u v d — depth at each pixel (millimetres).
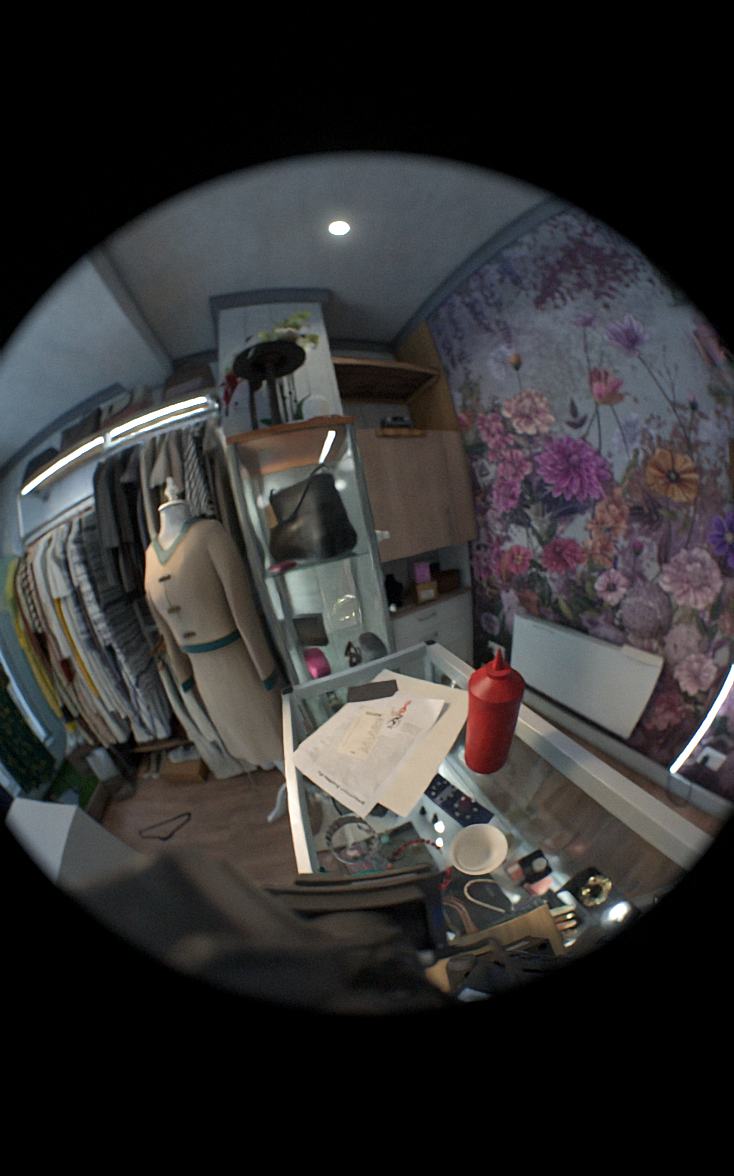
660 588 487
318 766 380
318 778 353
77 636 629
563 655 931
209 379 877
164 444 678
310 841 243
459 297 719
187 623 585
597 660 747
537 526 1018
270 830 774
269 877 513
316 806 929
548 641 1013
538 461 887
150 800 784
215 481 858
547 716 1122
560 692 960
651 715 493
